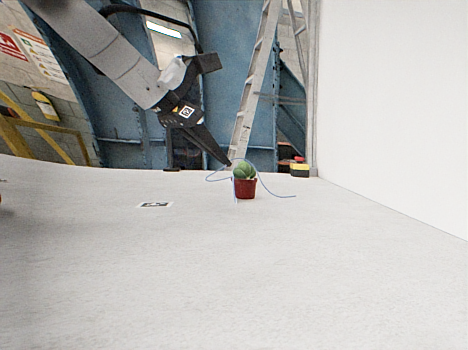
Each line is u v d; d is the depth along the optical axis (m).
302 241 0.530
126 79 0.592
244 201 0.813
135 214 0.615
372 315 0.316
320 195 1.006
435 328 0.302
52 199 0.672
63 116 5.521
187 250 0.447
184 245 0.466
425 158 0.723
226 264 0.410
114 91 2.825
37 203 0.625
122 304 0.296
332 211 0.785
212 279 0.365
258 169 3.495
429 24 0.668
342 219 0.711
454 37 0.602
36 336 0.245
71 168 1.161
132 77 0.592
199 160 6.439
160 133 4.228
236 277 0.375
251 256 0.445
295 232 0.579
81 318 0.269
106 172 1.168
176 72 0.605
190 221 0.593
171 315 0.286
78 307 0.285
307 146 1.519
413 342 0.277
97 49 0.564
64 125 5.552
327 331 0.283
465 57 0.580
